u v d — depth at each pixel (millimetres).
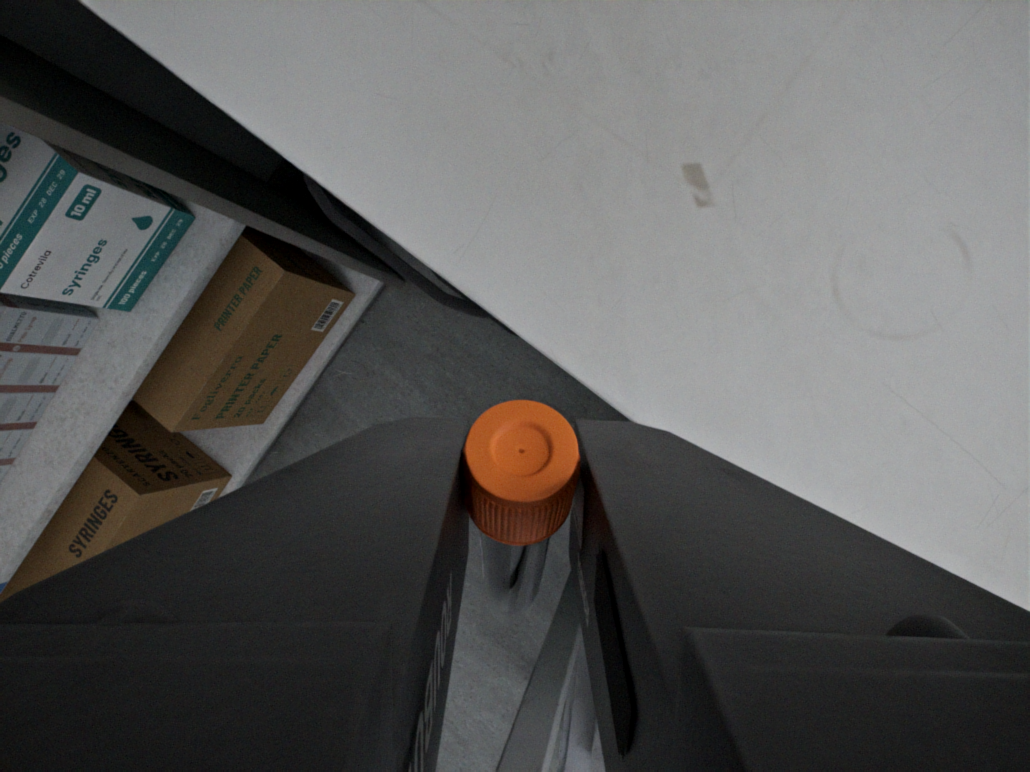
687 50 271
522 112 284
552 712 427
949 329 255
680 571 60
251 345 993
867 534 70
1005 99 250
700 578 59
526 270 284
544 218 283
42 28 733
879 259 259
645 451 95
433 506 73
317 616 51
